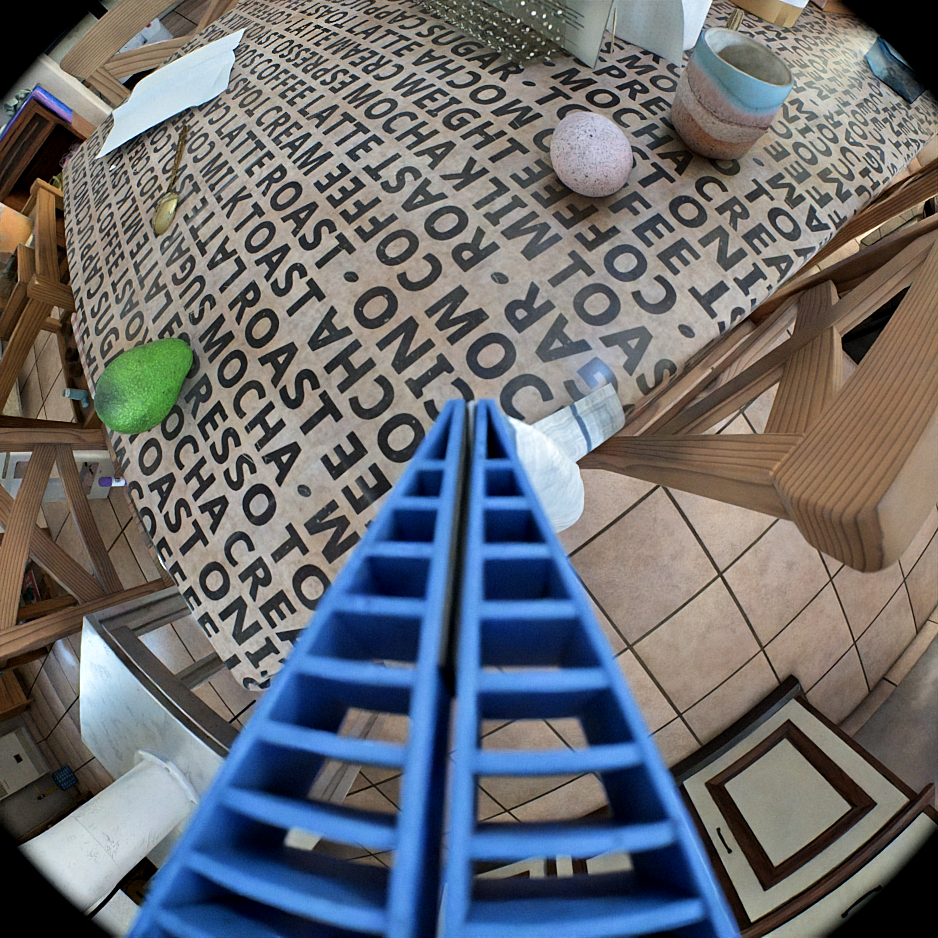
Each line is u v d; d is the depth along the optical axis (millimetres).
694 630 961
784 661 919
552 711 53
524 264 253
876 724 731
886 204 364
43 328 673
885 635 859
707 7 172
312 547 267
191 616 1141
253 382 275
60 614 404
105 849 162
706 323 236
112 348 297
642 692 975
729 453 223
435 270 260
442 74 262
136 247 299
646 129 242
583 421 241
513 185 255
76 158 337
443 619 52
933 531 835
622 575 989
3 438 417
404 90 266
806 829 446
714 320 236
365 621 55
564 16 212
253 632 273
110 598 517
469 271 257
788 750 697
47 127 583
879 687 833
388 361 263
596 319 247
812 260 636
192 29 1301
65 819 160
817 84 213
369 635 59
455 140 260
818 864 339
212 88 295
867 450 115
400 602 53
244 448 275
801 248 225
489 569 61
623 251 245
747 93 147
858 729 784
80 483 574
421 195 262
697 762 899
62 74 526
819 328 267
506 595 67
